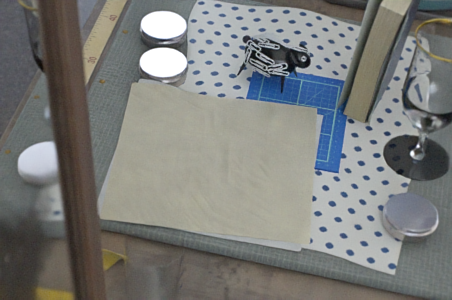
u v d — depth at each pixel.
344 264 1.315
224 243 1.322
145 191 1.366
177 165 1.404
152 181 1.380
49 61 0.669
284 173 1.410
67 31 0.668
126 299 1.264
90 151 0.753
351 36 1.632
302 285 1.302
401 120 1.507
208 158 1.419
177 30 1.569
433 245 1.349
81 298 0.813
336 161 1.435
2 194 0.622
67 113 0.703
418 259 1.331
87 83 1.524
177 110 1.478
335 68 1.576
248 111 1.486
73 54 0.686
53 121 0.693
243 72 1.552
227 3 1.663
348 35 1.633
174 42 1.561
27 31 0.625
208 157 1.420
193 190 1.375
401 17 1.374
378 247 1.337
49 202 0.707
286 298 1.286
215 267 1.310
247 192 1.381
